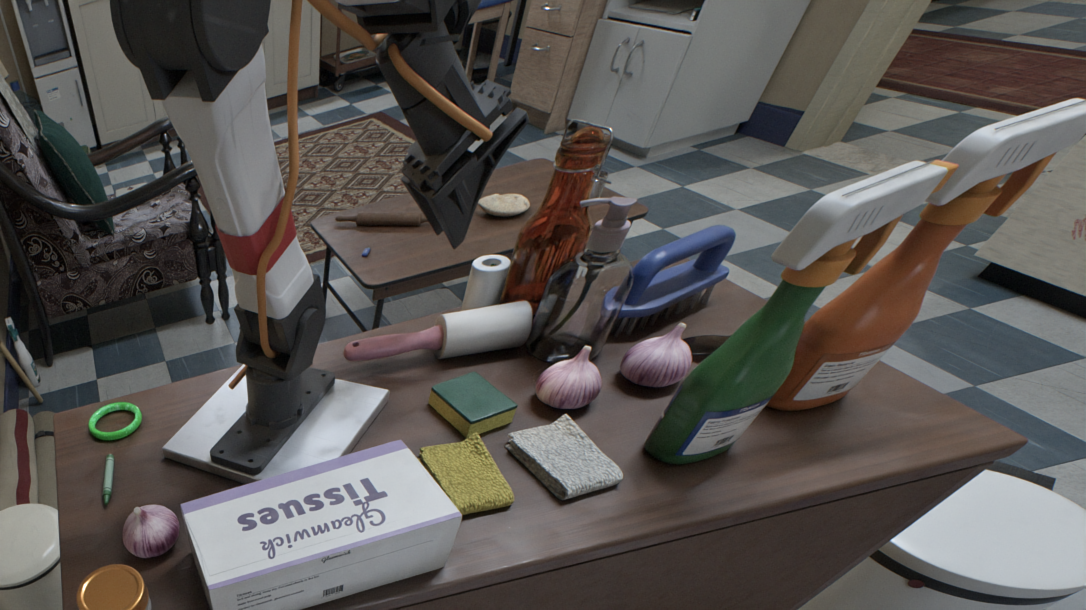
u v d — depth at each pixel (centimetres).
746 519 50.3
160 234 207.8
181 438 67.1
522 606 56.0
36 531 118.5
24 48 382.8
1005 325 155.4
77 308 217.9
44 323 220.7
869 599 83.7
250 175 42.4
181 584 55.6
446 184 55.9
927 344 156.3
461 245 170.1
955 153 39.8
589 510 52.2
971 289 166.2
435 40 48.4
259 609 49.5
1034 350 148.3
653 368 58.0
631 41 241.6
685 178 236.2
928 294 168.2
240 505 50.8
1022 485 79.8
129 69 369.4
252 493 51.4
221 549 48.0
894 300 46.5
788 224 202.8
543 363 66.0
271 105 401.0
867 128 234.2
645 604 60.8
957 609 77.3
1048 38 253.9
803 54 224.4
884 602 82.4
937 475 50.4
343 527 47.0
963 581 74.6
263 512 49.7
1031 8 276.3
